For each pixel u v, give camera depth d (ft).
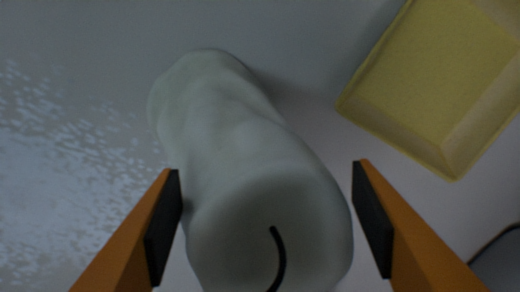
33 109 0.635
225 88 0.555
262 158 0.354
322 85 0.713
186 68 0.621
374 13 0.686
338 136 0.755
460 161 0.762
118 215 0.724
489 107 0.753
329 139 0.754
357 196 0.372
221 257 0.351
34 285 0.740
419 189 0.833
